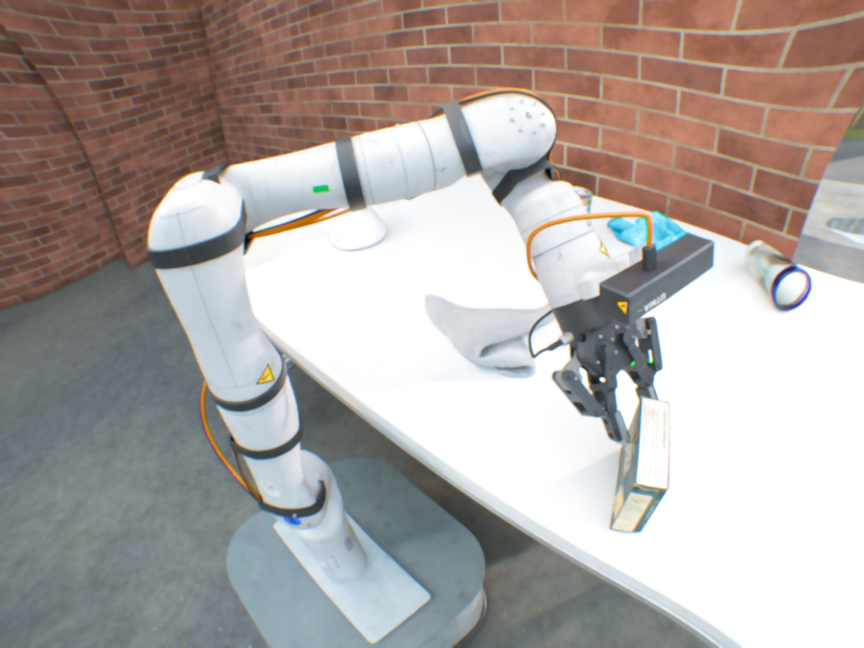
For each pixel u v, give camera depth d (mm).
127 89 2218
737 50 707
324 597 713
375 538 827
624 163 1052
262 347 417
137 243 2685
